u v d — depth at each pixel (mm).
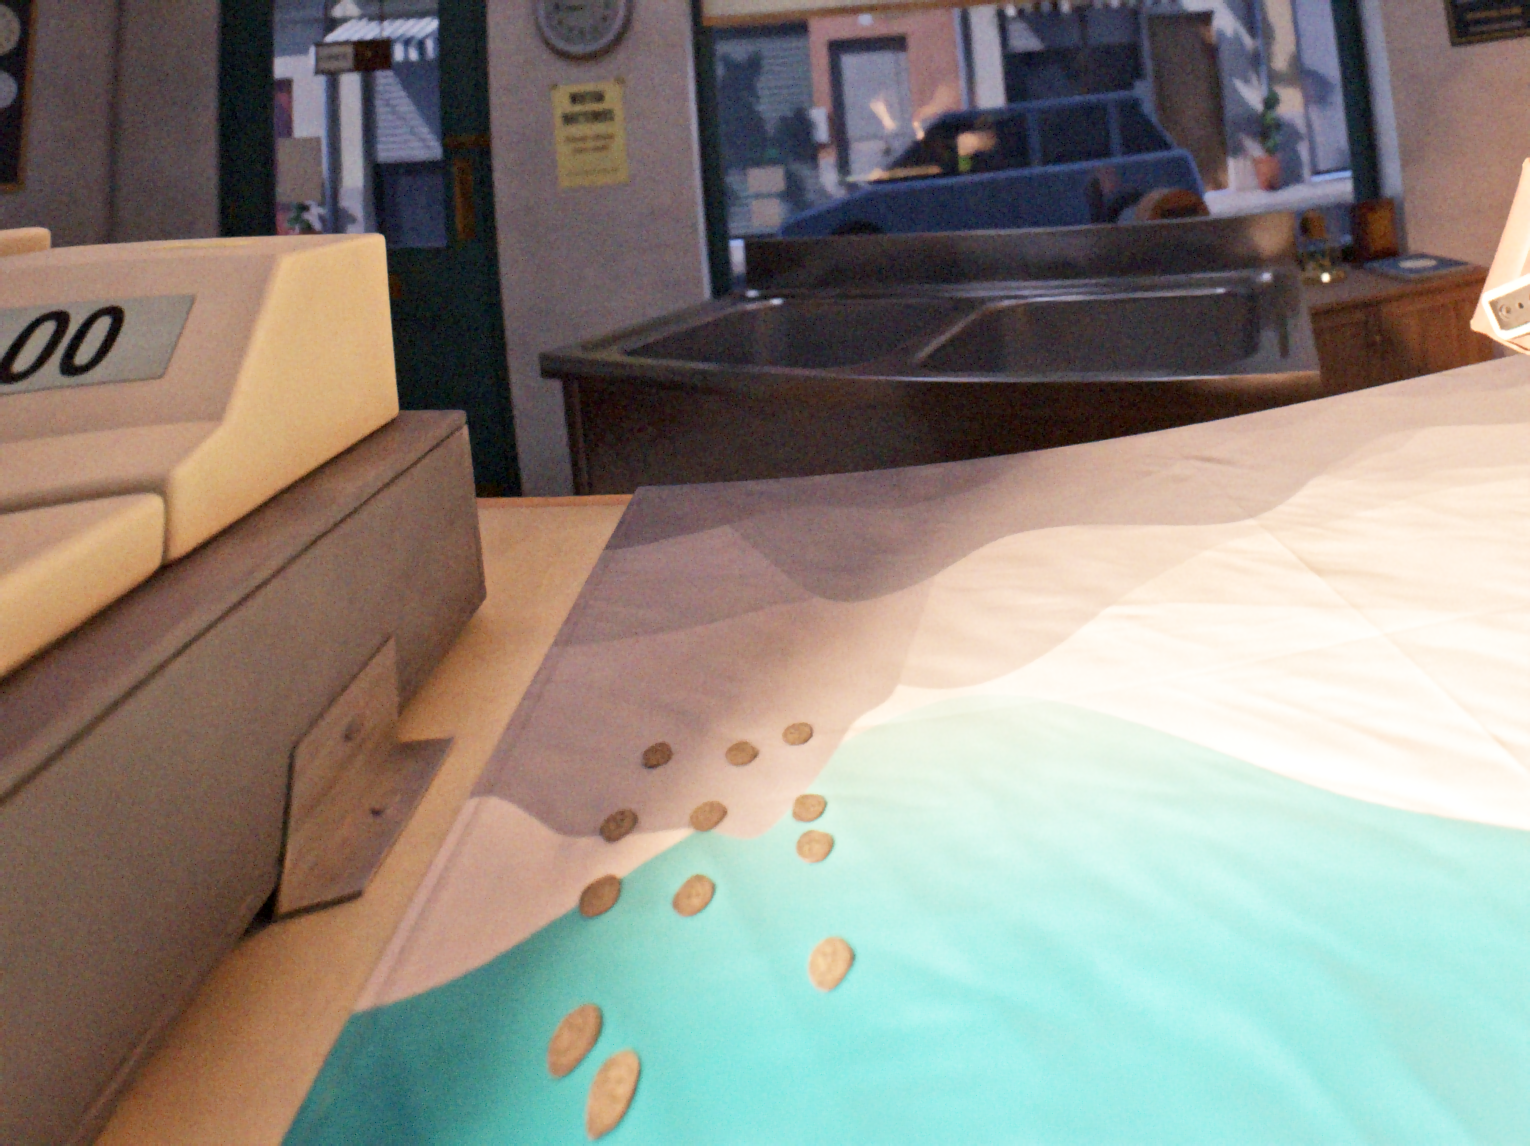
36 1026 194
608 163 2498
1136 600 386
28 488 252
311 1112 208
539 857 256
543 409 2375
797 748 299
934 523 501
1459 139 2704
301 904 252
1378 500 448
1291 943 214
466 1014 218
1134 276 1695
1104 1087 190
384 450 356
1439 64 2737
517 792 283
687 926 231
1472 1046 197
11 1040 190
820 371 1220
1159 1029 199
